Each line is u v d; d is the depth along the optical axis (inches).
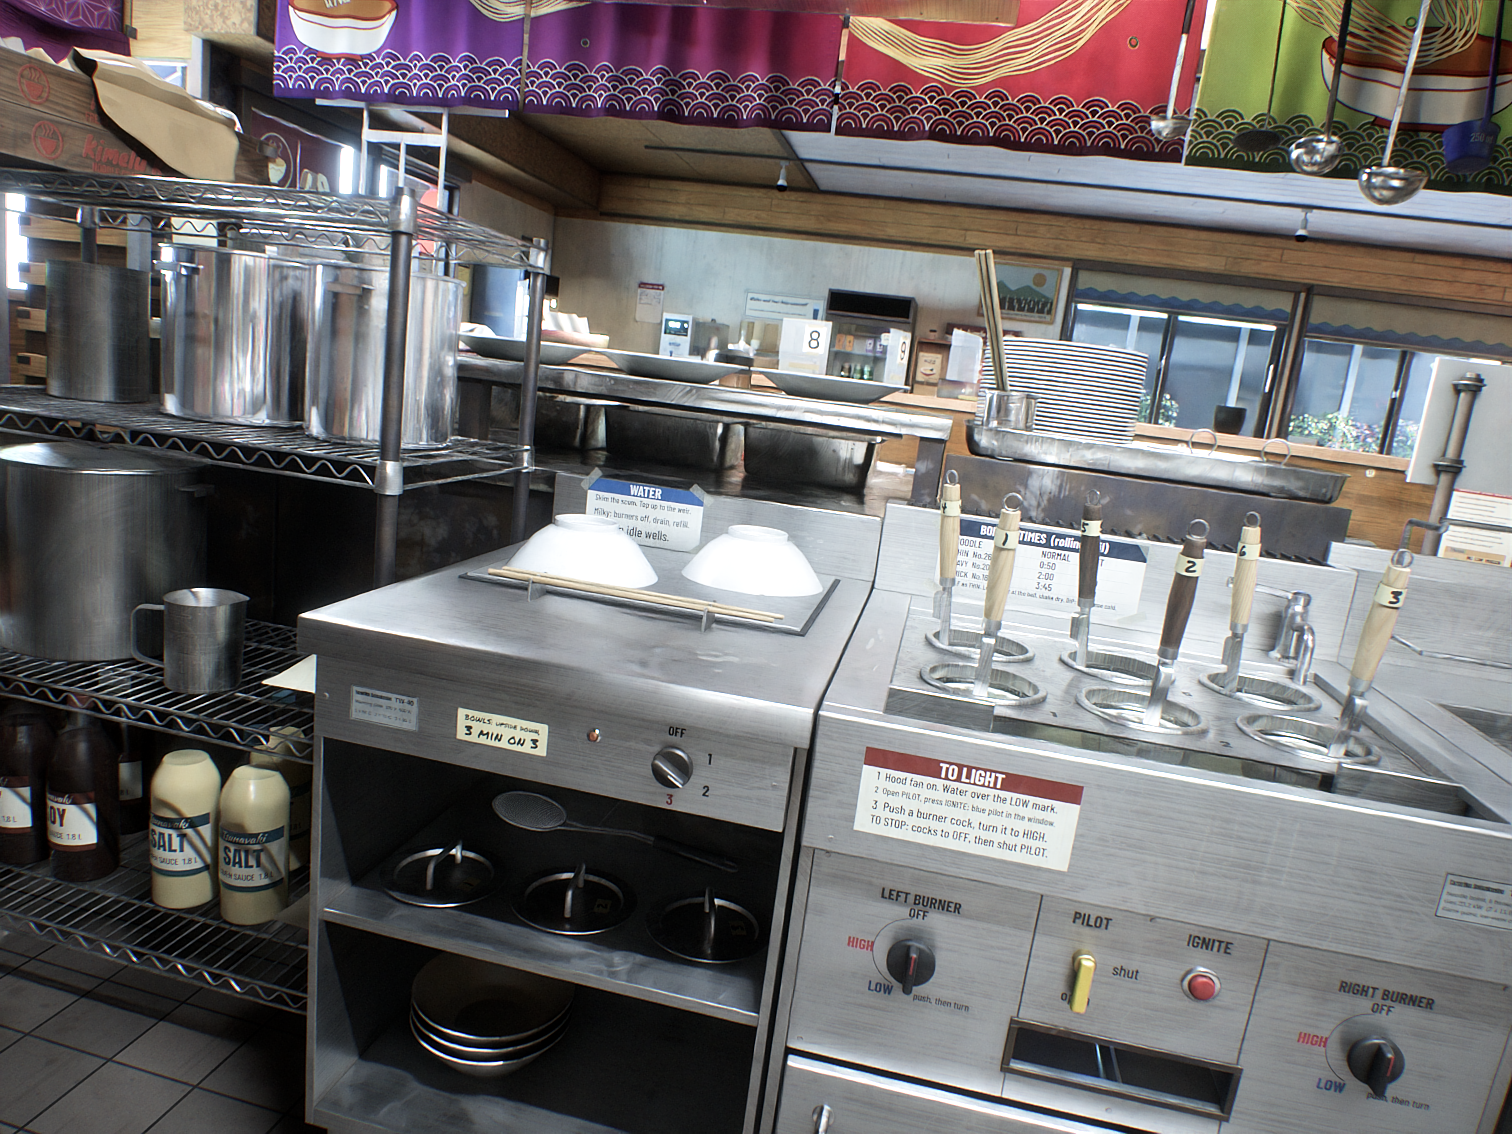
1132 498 59.94
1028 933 37.46
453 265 252.41
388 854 50.09
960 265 284.95
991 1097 39.99
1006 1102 39.90
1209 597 56.68
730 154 253.83
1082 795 35.36
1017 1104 39.81
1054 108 81.29
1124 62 79.71
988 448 62.04
